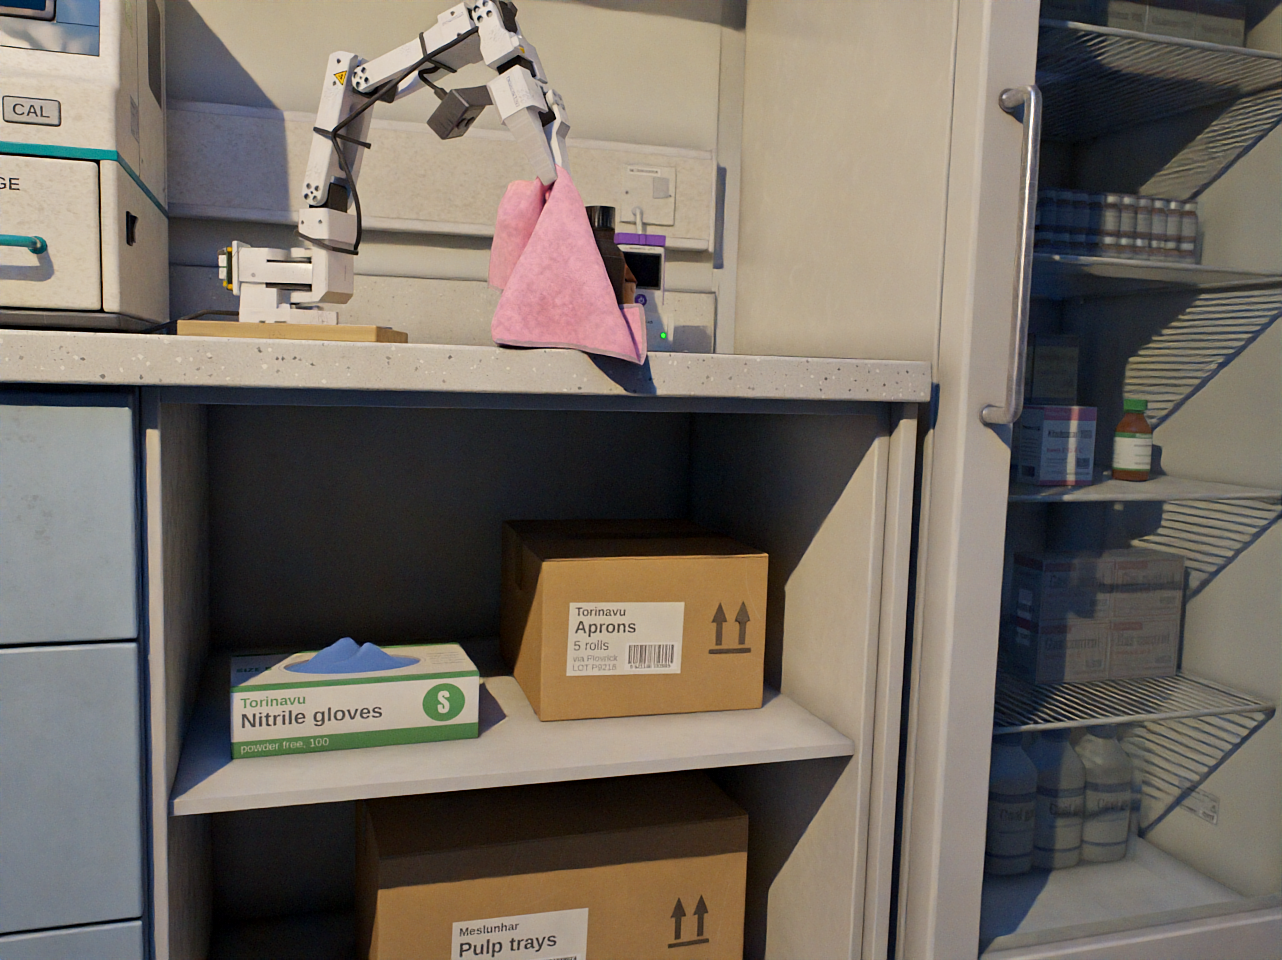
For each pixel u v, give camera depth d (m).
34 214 0.926
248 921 1.484
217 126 1.353
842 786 1.167
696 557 1.202
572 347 0.953
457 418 1.504
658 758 1.076
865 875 1.149
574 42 1.512
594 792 1.303
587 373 0.956
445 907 1.146
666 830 1.220
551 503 1.558
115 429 0.865
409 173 1.429
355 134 1.055
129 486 0.873
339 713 1.068
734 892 1.256
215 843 1.467
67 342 0.830
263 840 1.486
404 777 1.007
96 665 0.880
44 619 0.865
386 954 1.131
